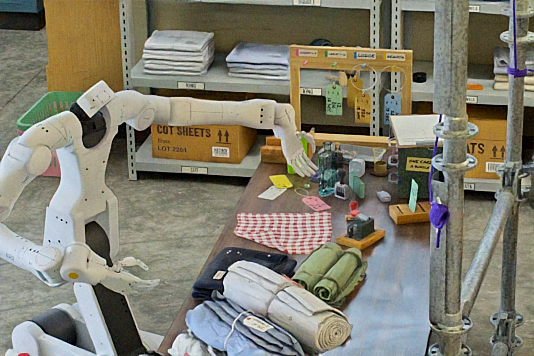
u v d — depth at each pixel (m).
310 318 3.982
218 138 7.230
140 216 6.947
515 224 5.058
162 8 7.500
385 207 5.209
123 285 4.323
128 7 7.526
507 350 5.094
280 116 5.194
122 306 4.857
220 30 7.488
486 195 7.136
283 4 6.883
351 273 4.648
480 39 7.275
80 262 4.236
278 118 5.197
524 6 4.782
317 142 5.743
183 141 7.277
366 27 7.353
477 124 6.976
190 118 5.059
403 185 5.248
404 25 7.298
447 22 3.716
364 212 5.172
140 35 7.572
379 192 5.290
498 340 5.107
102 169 4.730
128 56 7.104
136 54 7.612
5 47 9.326
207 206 7.046
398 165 5.228
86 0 7.630
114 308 4.832
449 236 3.916
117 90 7.778
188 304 4.554
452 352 4.031
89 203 4.735
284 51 7.187
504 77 6.913
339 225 5.075
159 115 4.939
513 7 4.677
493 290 6.226
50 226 4.761
